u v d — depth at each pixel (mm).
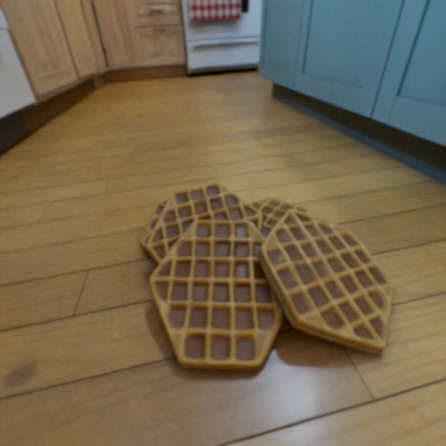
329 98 769
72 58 1433
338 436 213
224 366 249
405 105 521
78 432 225
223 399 240
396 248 390
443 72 447
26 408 243
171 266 313
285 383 248
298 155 708
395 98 543
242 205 393
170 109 1278
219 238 335
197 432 221
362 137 754
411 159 603
